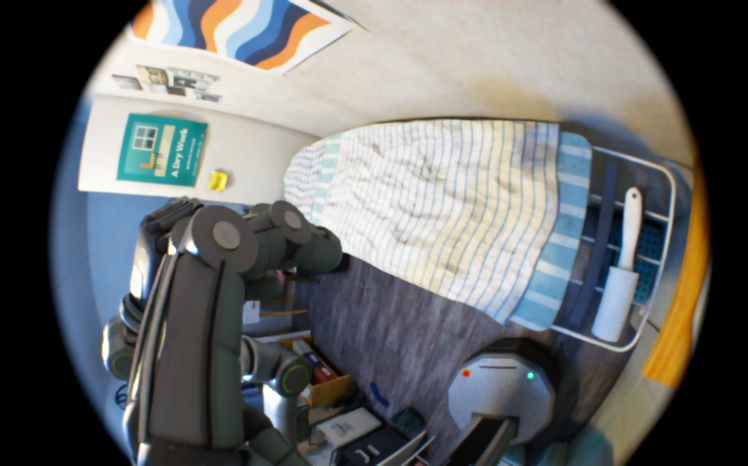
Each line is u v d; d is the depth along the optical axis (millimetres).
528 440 687
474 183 416
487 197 398
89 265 976
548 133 306
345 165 689
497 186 384
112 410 731
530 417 716
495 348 971
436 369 1384
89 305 907
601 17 90
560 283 300
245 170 916
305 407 1430
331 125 882
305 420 1471
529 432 697
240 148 868
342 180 695
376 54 338
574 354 813
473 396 938
